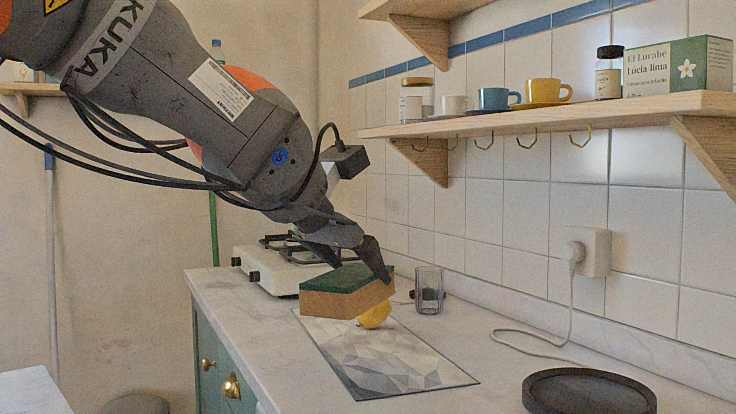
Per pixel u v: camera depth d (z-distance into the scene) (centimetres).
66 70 53.4
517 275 123.9
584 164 104.8
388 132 129.4
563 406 75.5
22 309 198.3
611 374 85.3
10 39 49.1
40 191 198.1
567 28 107.1
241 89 59.1
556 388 81.6
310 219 75.6
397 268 172.9
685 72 69.4
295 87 233.8
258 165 61.6
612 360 97.1
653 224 91.6
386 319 123.3
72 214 203.0
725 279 80.5
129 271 212.5
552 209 113.1
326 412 78.1
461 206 142.8
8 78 191.3
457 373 91.6
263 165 61.1
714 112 63.6
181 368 223.1
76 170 202.5
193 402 226.0
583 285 106.2
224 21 220.0
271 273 139.8
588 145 103.7
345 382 88.2
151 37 54.6
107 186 207.2
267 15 226.8
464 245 142.3
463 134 122.2
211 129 58.2
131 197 211.0
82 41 51.4
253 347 105.7
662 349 88.9
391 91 175.4
